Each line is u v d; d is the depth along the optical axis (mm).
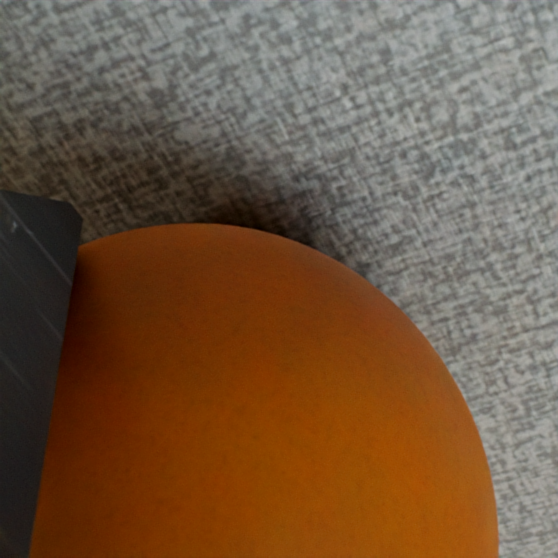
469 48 94
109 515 71
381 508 75
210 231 89
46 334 59
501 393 118
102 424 73
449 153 100
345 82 96
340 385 77
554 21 92
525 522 130
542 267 107
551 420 120
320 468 73
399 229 105
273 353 76
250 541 71
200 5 92
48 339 58
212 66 96
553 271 108
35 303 60
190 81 97
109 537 71
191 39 94
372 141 100
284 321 79
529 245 106
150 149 101
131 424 73
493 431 121
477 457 86
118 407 74
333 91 97
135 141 101
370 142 100
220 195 104
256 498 71
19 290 59
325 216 105
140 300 79
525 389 117
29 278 63
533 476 125
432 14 92
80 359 77
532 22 92
